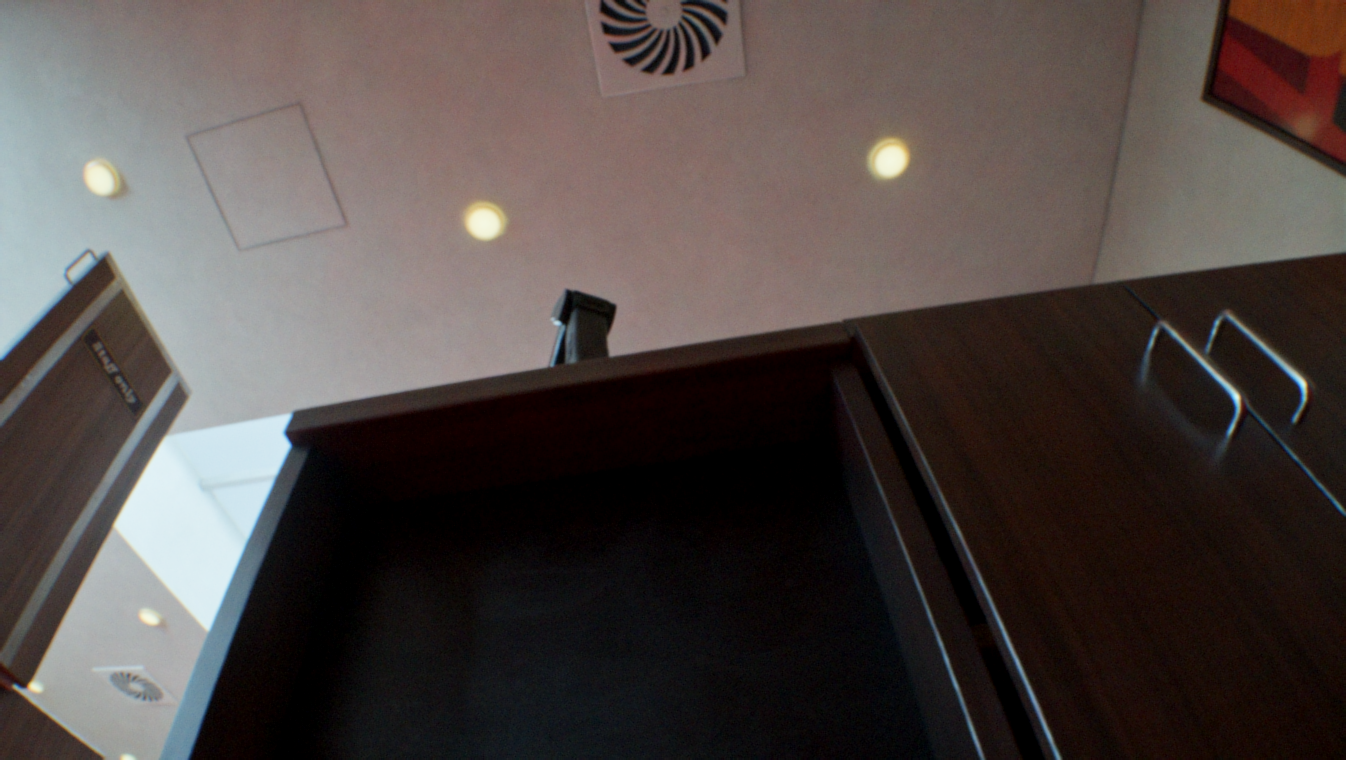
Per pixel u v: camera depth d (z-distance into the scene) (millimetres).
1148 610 400
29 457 1212
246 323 2880
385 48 2260
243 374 3042
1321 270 648
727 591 630
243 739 512
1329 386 517
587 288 2929
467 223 2679
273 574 605
